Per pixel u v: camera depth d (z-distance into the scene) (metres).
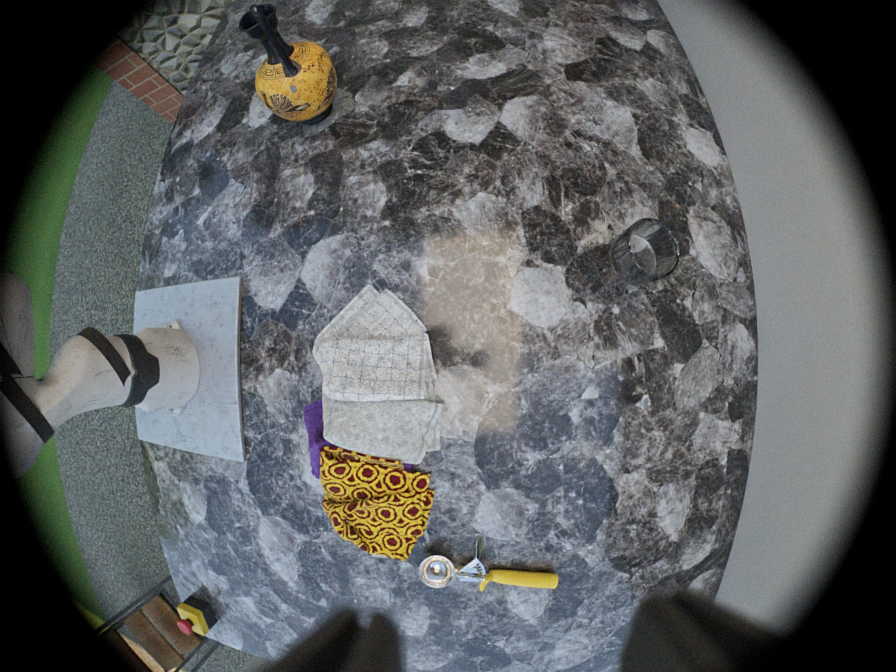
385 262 0.470
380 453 0.407
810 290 0.302
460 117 0.470
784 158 0.303
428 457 0.459
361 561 0.460
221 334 0.471
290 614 0.465
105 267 1.386
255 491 0.473
